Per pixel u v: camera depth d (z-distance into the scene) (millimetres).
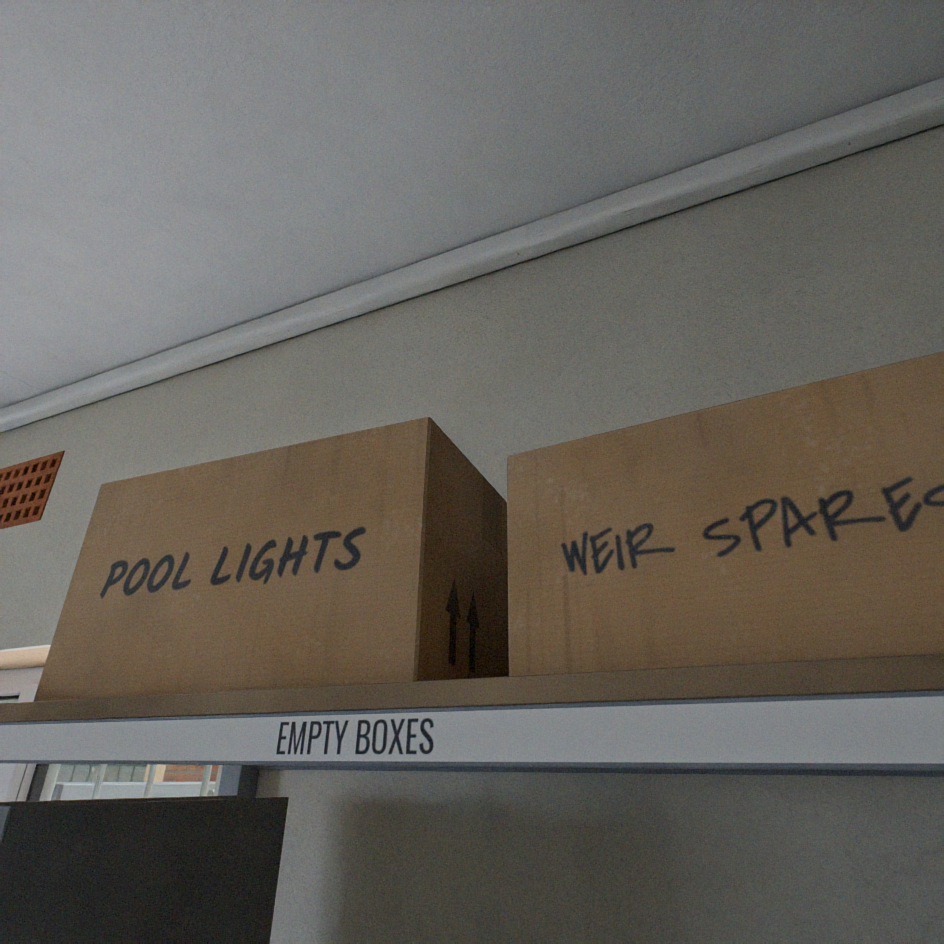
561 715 252
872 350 659
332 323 1062
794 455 332
